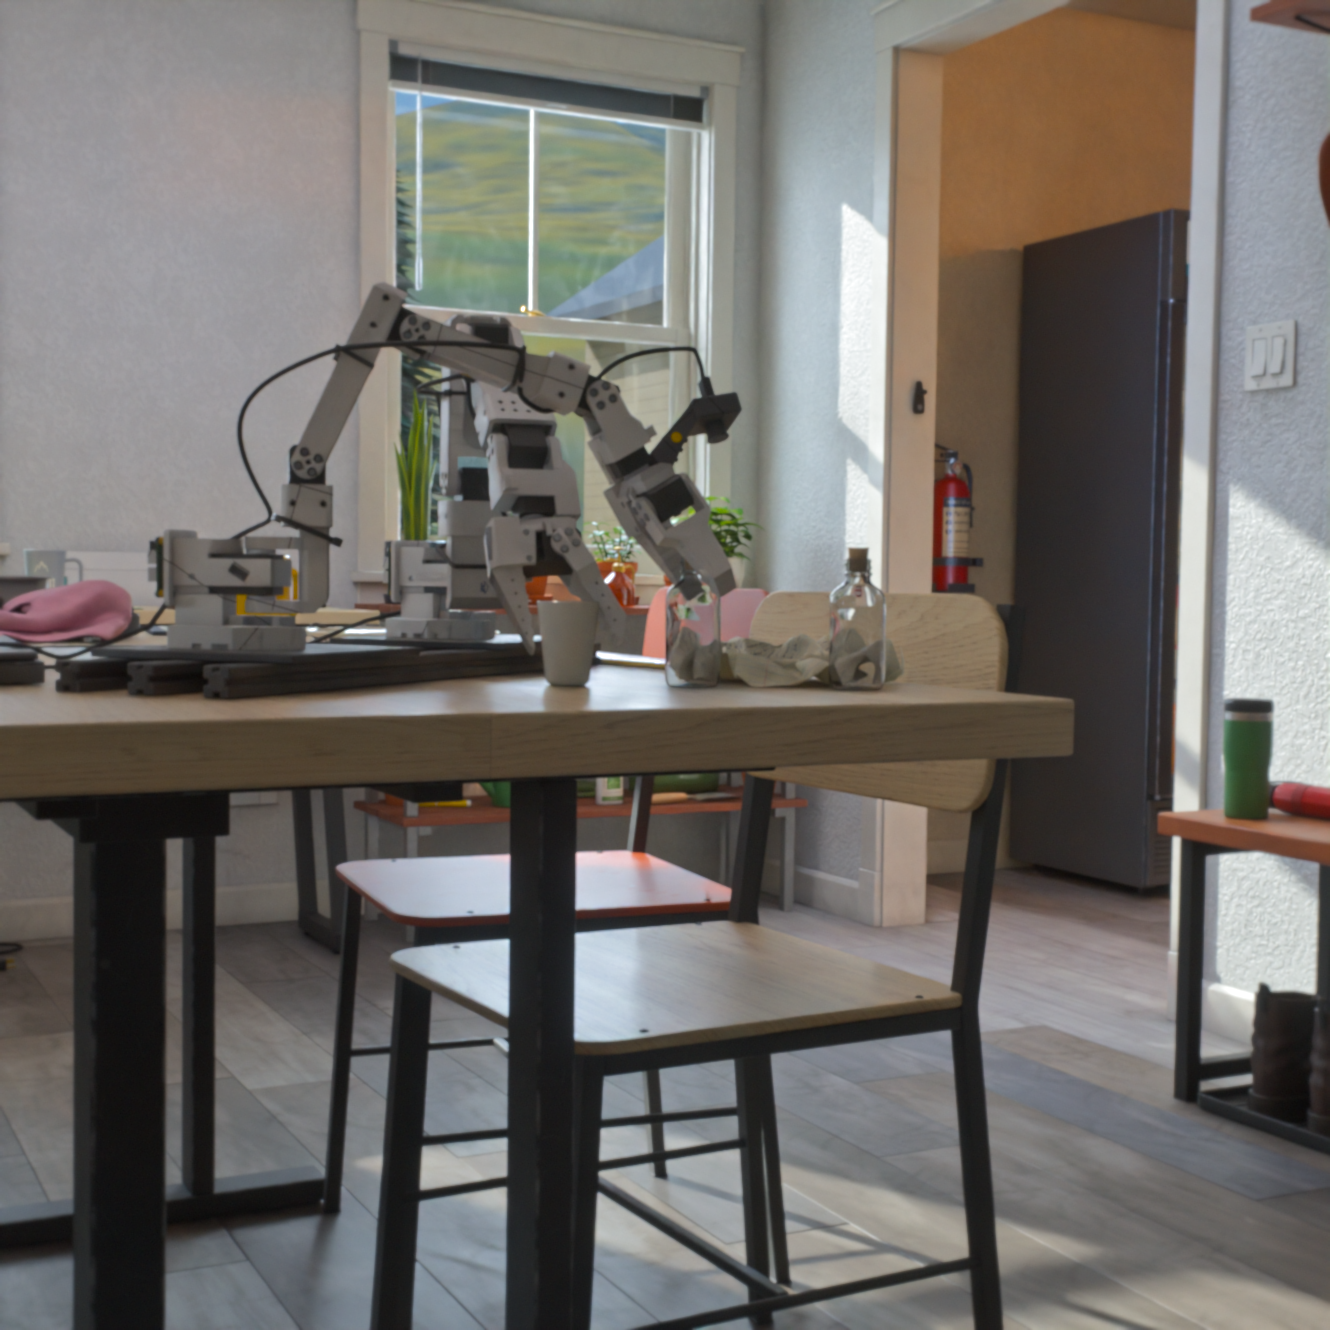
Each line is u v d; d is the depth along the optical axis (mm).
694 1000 1617
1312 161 3177
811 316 4636
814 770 1872
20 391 4054
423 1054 2002
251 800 4310
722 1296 2117
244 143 4243
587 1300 1475
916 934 4297
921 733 1185
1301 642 3208
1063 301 5033
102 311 4122
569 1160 1344
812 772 1875
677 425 1327
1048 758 5110
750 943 1875
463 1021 3402
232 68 4223
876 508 4353
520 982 1356
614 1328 2024
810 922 4429
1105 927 4418
